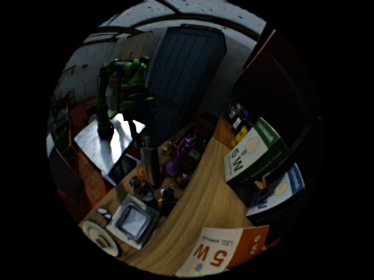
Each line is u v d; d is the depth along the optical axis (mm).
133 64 140
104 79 243
